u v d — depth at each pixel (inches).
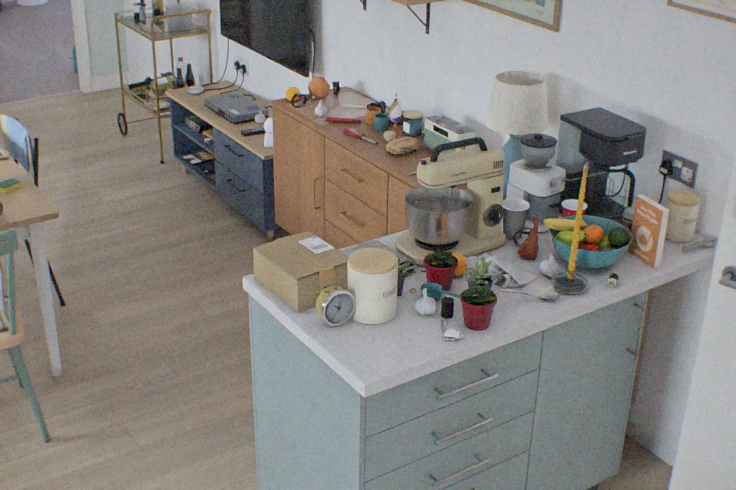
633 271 117.90
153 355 166.18
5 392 155.94
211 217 214.13
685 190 125.73
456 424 108.23
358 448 101.21
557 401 117.05
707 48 119.64
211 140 221.12
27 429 147.62
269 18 203.12
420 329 105.84
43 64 313.79
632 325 119.69
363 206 163.87
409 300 111.27
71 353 166.29
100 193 224.77
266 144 196.09
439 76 166.60
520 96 137.39
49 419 149.97
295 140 178.36
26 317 176.37
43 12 374.44
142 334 171.97
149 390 157.24
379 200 159.24
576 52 138.56
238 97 217.90
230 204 220.17
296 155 179.40
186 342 169.88
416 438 105.42
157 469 140.17
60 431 147.42
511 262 118.26
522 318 108.06
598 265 115.75
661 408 140.95
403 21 171.43
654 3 124.82
